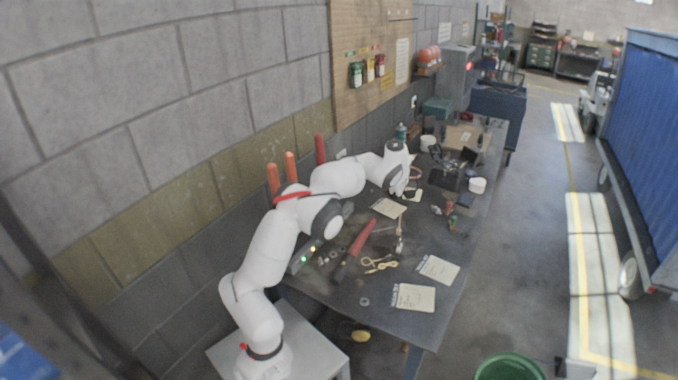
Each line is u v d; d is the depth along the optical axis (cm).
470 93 326.8
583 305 178.0
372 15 138.7
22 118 39.9
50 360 23.1
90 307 59.0
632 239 168.3
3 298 18.6
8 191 39.7
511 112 310.9
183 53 67.7
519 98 298.4
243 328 71.5
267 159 107.5
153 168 69.3
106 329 60.1
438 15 236.5
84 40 46.0
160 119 67.6
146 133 65.2
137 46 56.6
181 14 63.1
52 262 49.6
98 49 49.2
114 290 64.8
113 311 65.2
